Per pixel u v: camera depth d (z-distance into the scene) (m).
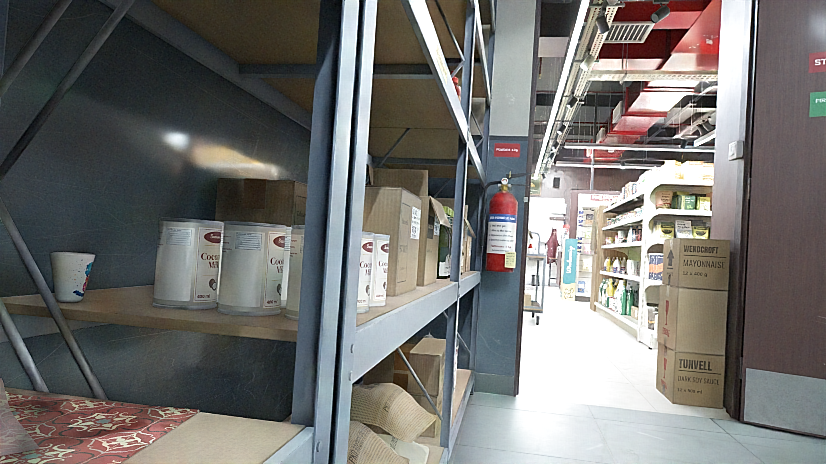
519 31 2.829
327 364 0.483
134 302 0.699
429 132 1.757
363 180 0.562
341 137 0.485
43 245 0.746
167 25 0.942
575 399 2.782
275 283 0.665
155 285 0.672
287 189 1.064
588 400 2.779
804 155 2.455
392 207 1.018
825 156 2.414
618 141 10.027
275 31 0.990
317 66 0.496
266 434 0.452
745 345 2.533
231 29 0.994
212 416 0.489
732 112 2.930
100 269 0.851
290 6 0.881
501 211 2.650
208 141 1.126
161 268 0.664
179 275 0.659
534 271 13.663
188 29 1.001
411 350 1.792
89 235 0.825
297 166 1.588
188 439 0.430
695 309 2.811
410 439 1.324
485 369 2.793
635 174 13.322
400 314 0.806
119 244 0.889
